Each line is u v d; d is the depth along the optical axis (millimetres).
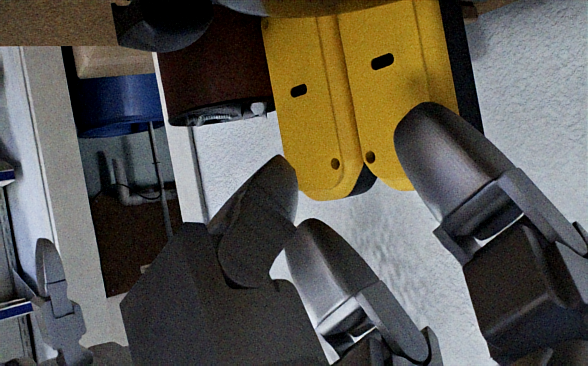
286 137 360
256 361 94
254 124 902
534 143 538
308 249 185
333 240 186
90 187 2737
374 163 308
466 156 148
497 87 560
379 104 300
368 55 301
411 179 160
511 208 154
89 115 2371
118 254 2764
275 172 138
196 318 95
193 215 1087
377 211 715
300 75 343
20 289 2363
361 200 735
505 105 556
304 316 112
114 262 2748
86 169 2736
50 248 406
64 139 1966
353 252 186
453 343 649
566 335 126
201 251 103
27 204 2199
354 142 327
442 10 280
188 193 1090
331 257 181
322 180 341
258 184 129
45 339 415
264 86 371
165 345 102
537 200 144
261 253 112
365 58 303
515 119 550
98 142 2785
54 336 405
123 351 453
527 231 135
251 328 98
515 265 131
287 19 345
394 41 288
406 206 676
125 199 2633
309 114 341
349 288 176
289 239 121
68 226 1942
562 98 511
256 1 181
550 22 510
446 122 154
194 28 225
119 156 2840
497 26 551
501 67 554
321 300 180
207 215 1067
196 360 94
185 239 103
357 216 745
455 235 156
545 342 128
